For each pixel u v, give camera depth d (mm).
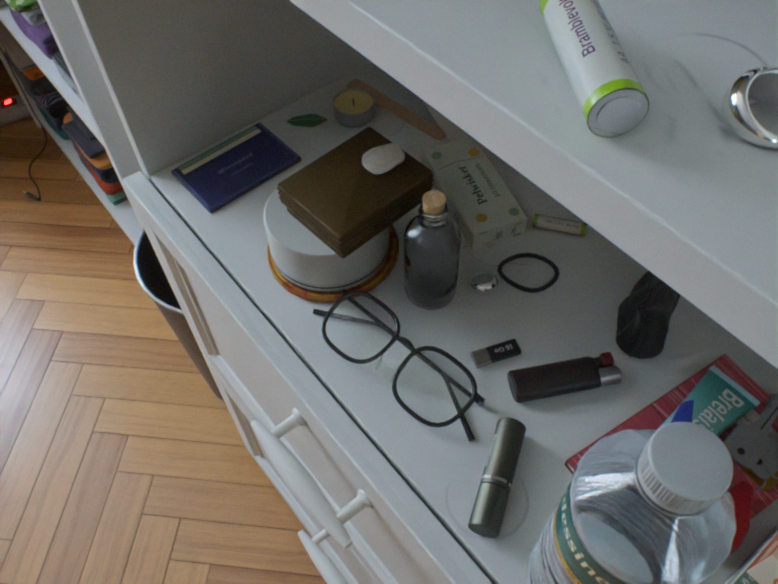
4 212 1472
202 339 771
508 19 195
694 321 505
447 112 193
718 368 472
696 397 450
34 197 1486
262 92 630
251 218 575
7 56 1413
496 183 565
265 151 616
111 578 1025
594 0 176
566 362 474
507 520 423
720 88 176
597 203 163
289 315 517
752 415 451
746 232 147
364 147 509
